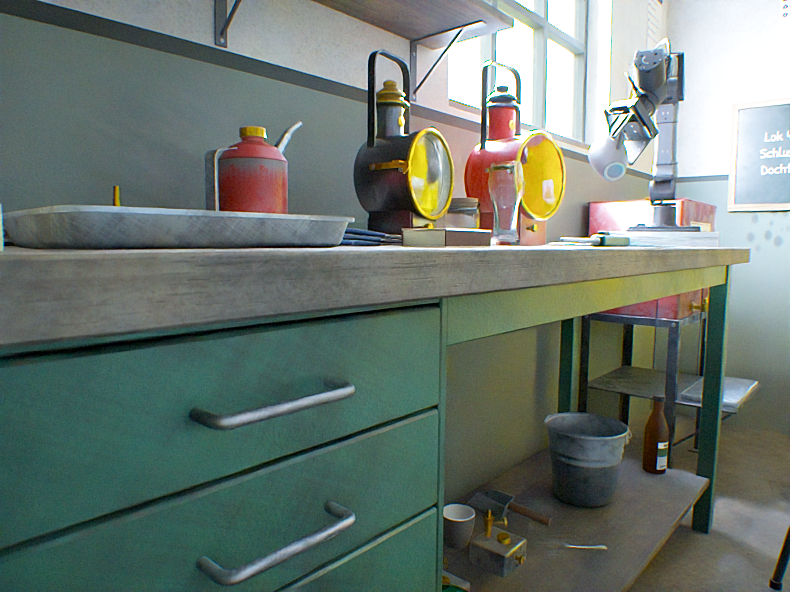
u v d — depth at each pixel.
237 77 1.016
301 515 0.458
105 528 0.340
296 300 0.386
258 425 0.420
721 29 2.618
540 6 2.036
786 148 2.471
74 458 0.323
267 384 0.424
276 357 0.428
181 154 0.948
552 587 1.133
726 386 2.085
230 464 0.404
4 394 0.294
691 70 2.723
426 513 0.589
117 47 0.855
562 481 1.511
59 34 0.793
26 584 0.307
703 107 2.701
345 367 0.484
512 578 1.166
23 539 0.305
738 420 2.694
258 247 0.489
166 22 0.910
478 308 0.638
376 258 0.442
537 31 2.052
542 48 2.044
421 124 1.411
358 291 0.430
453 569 1.199
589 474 1.462
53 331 0.273
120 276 0.296
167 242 0.422
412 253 0.474
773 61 2.487
